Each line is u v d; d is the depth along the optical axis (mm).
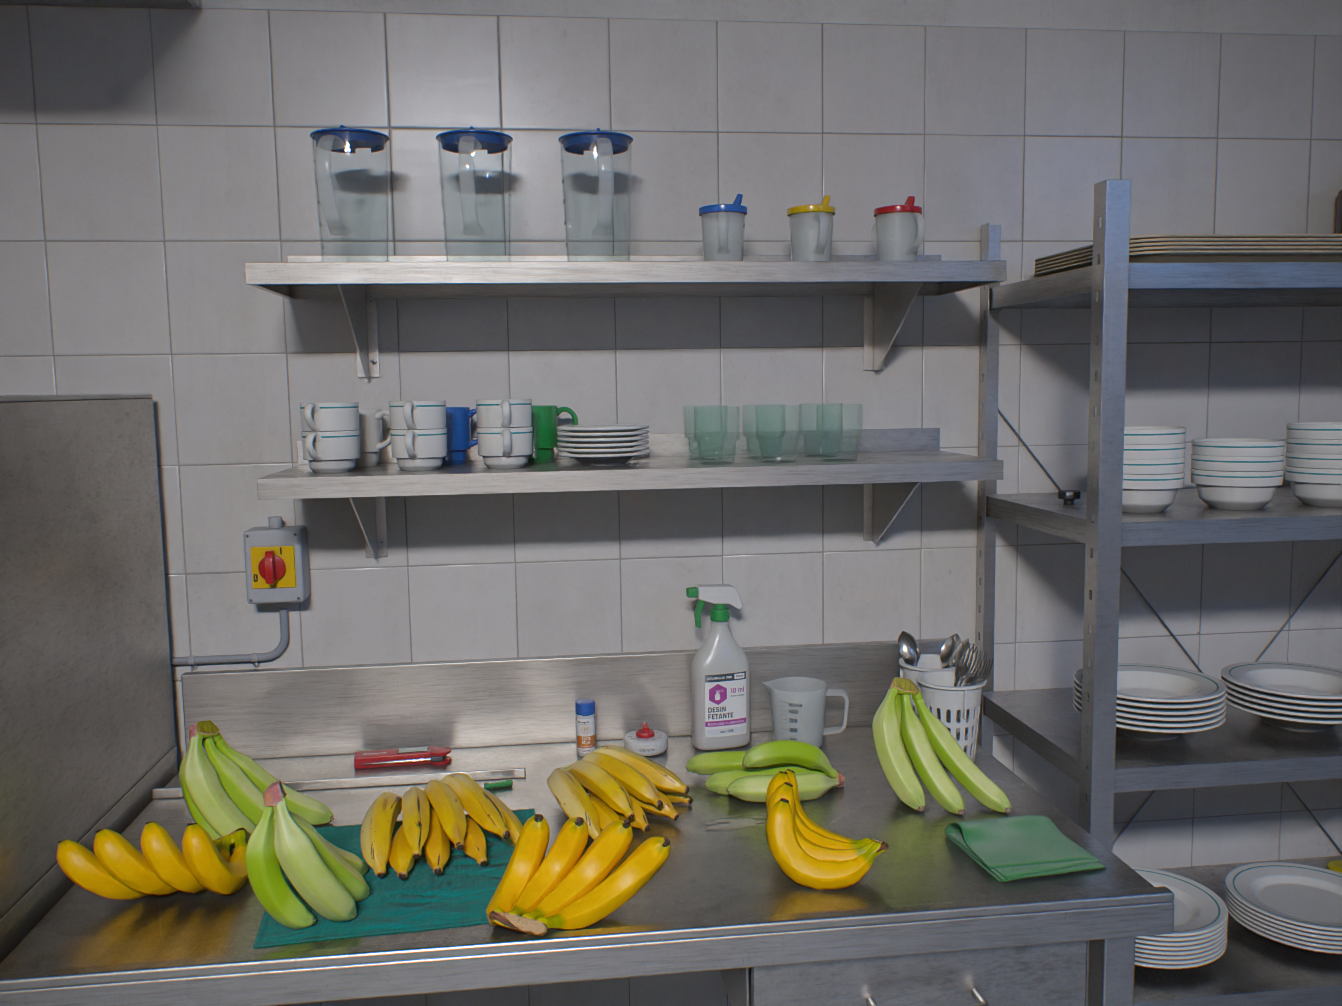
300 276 1559
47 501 1392
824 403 1958
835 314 1944
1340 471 1693
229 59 1780
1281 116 2006
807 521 1977
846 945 1270
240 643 1878
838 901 1331
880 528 1941
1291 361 2058
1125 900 1308
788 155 1905
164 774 1788
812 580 1989
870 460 1756
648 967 1243
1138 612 2073
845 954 1271
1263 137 2006
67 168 1767
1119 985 1352
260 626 1879
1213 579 2085
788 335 1937
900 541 2002
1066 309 1994
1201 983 1715
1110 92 1963
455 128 1834
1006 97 1941
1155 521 1588
